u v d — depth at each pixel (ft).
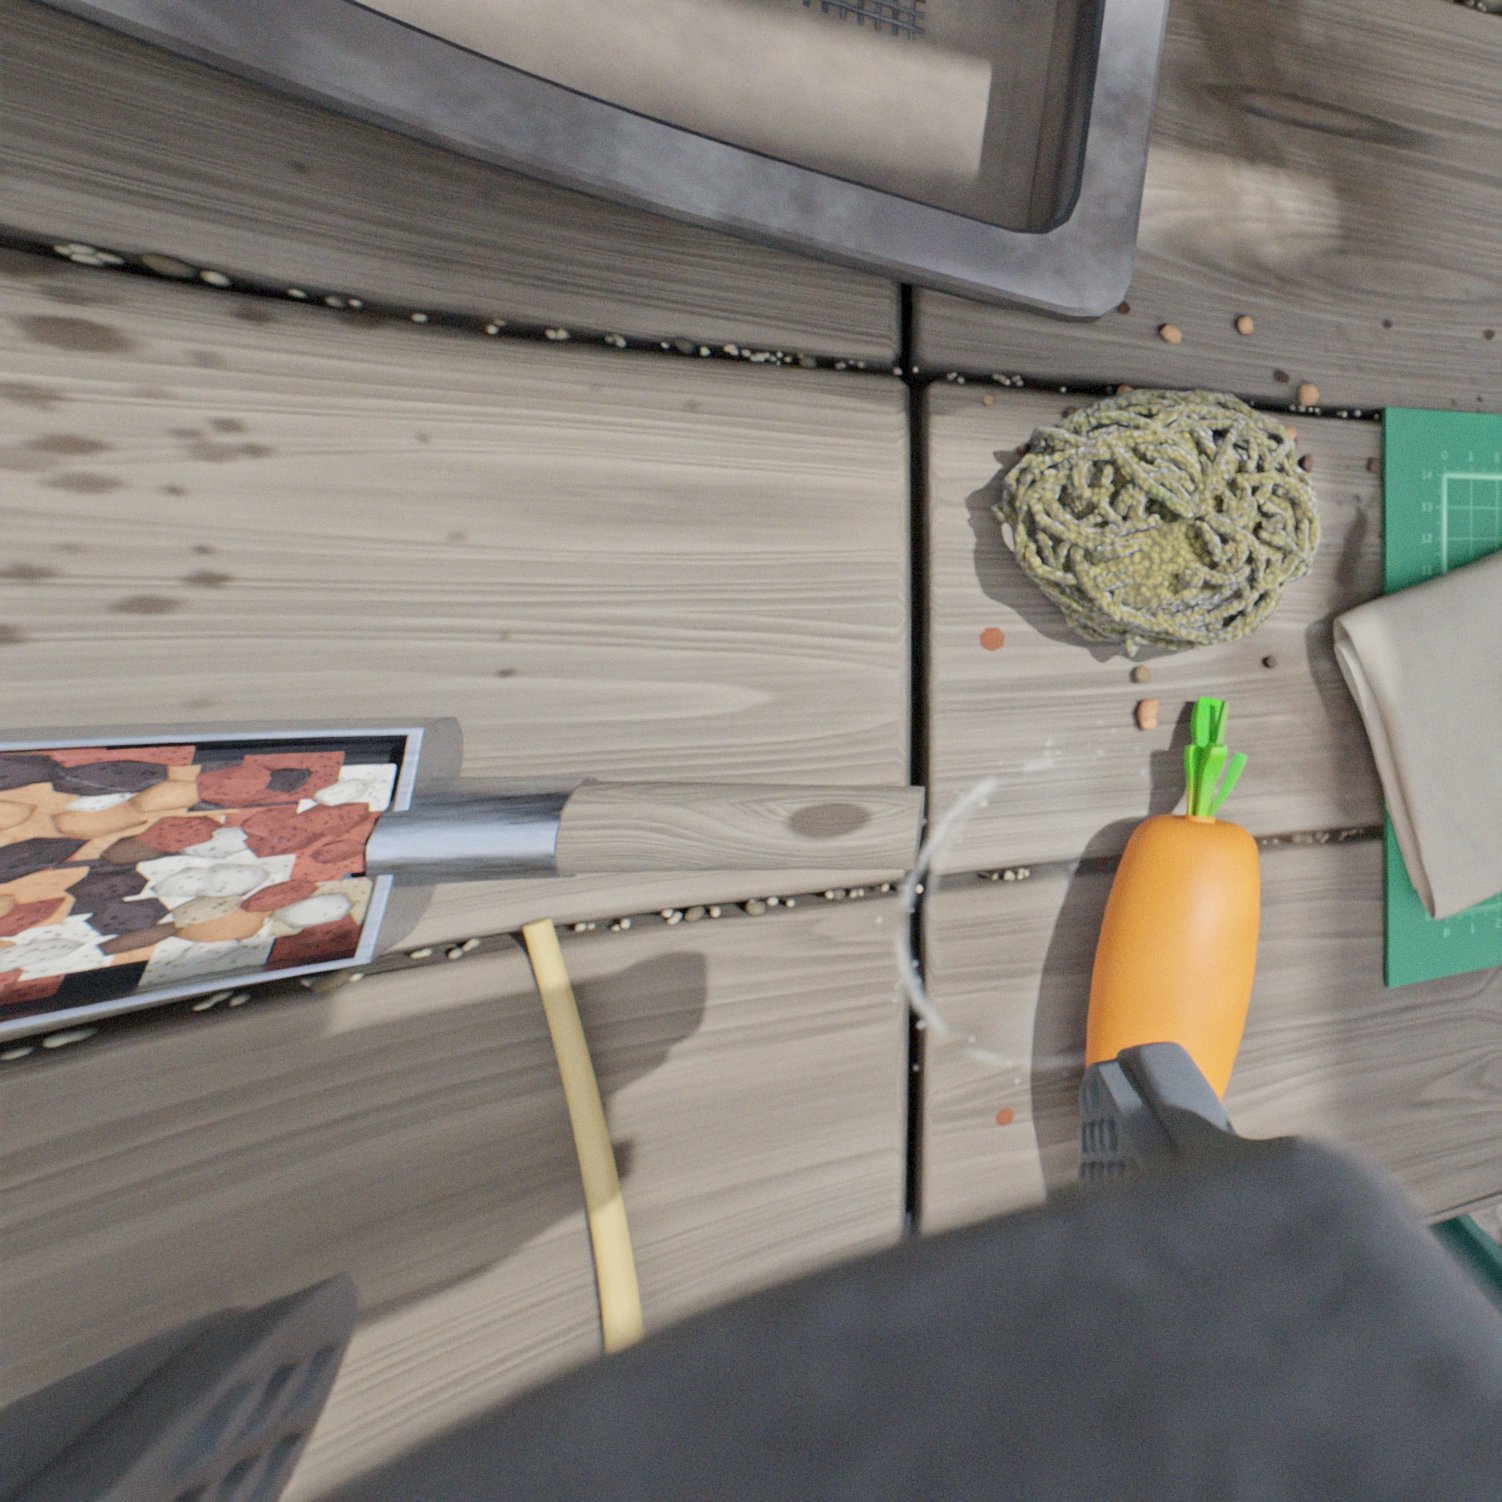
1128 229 0.704
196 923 0.652
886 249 0.640
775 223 0.614
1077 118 0.714
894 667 0.848
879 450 0.838
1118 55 0.698
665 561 0.778
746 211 0.608
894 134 0.786
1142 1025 0.818
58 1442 0.254
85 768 0.637
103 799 0.642
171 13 0.534
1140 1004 0.820
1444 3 1.054
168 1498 0.258
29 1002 0.656
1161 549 0.833
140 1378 0.264
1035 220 0.791
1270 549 0.883
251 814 0.664
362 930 0.682
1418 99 1.045
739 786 0.739
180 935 0.656
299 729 0.657
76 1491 0.244
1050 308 0.687
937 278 0.656
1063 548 0.810
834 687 0.830
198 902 0.655
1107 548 0.801
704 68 0.735
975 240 0.662
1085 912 0.924
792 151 0.758
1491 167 1.086
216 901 0.656
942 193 0.802
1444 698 0.997
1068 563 0.845
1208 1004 0.830
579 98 0.577
